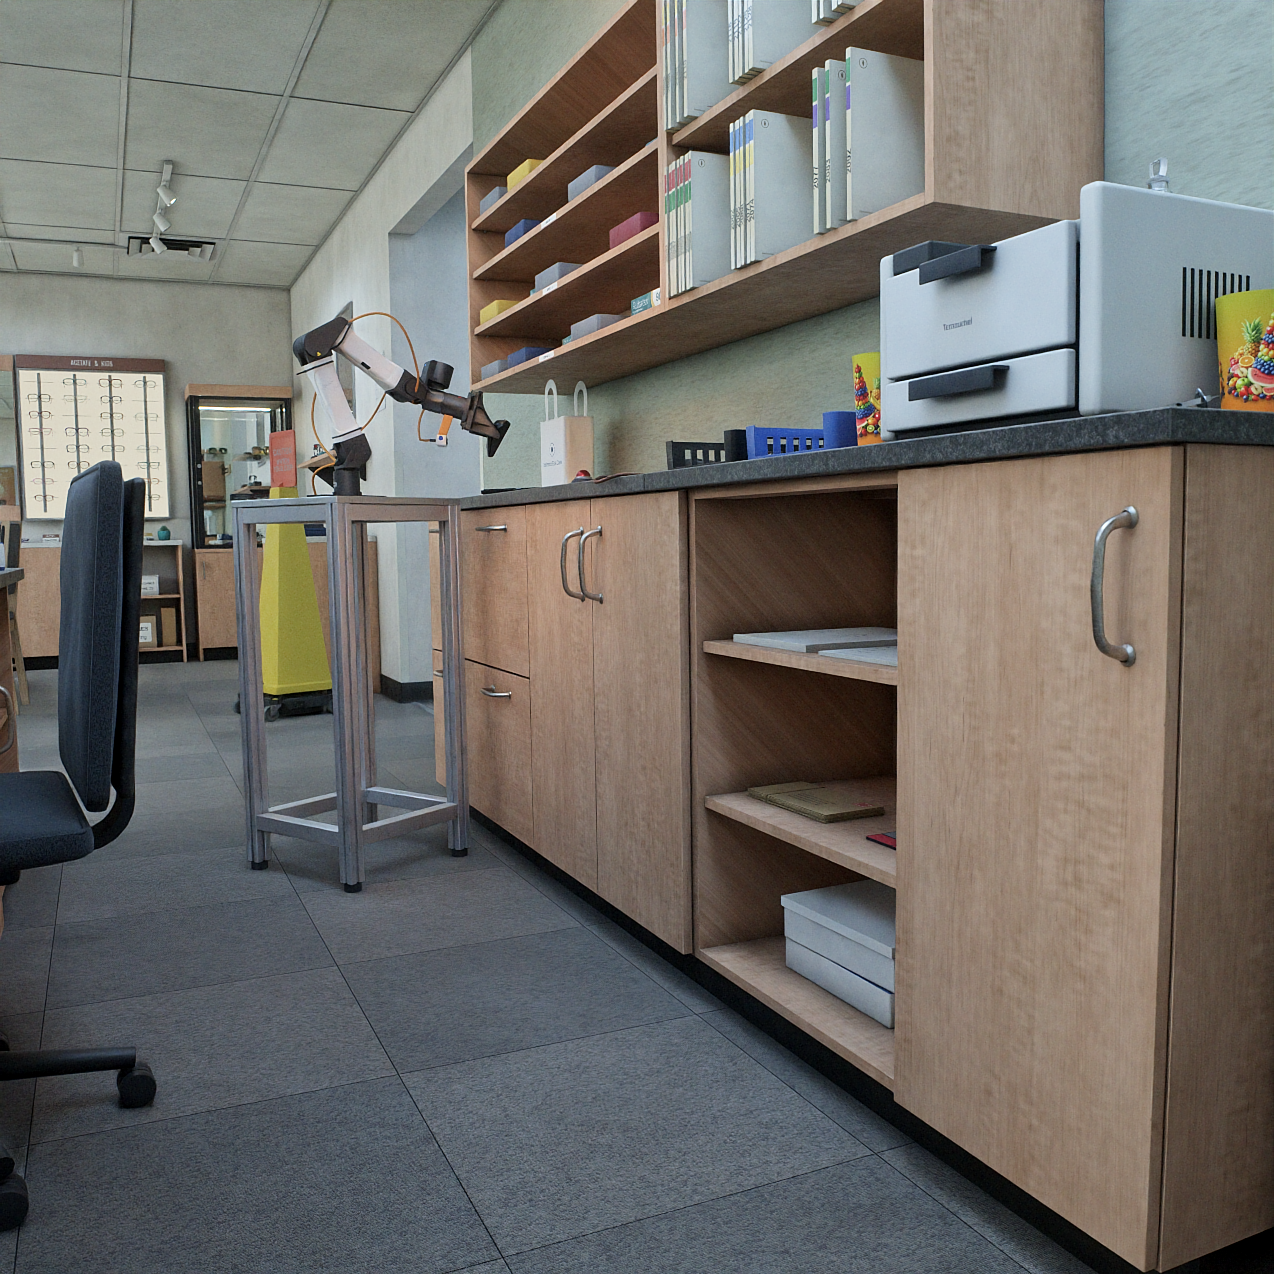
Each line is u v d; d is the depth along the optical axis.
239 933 2.374
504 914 2.478
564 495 2.340
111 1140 1.542
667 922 2.036
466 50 4.278
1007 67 1.539
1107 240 1.135
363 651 3.077
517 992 2.049
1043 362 1.190
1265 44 1.385
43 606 7.432
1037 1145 1.223
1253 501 1.076
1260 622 1.091
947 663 1.322
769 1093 1.660
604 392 3.269
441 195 4.935
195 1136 1.554
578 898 2.582
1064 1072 1.183
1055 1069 1.195
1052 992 1.194
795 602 2.002
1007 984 1.256
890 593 2.083
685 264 2.119
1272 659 1.102
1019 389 1.223
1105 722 1.114
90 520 1.411
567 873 2.650
